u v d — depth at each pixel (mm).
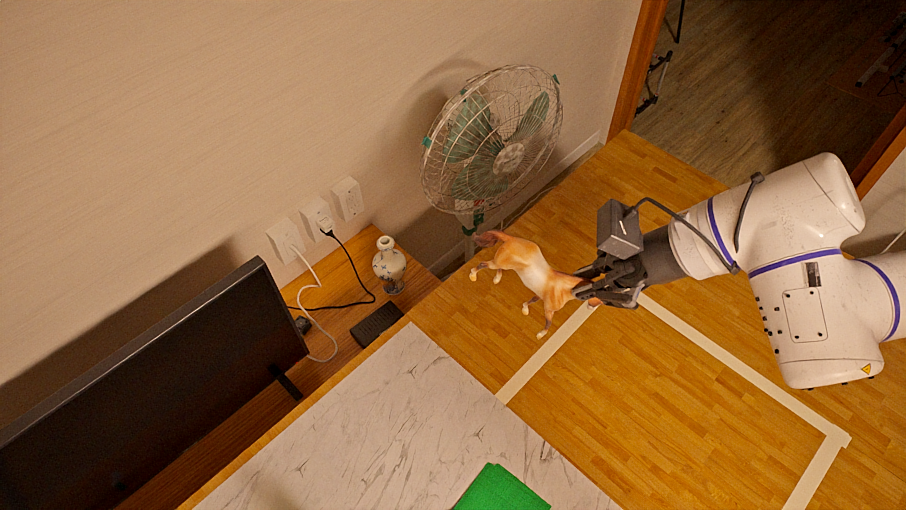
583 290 854
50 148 1044
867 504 1046
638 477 1078
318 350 1637
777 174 672
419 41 1572
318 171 1583
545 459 1098
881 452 1099
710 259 713
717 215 700
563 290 879
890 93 3096
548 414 1151
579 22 2122
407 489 1070
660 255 756
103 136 1100
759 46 3361
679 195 1481
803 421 1136
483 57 1823
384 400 1171
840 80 3164
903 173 1964
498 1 1716
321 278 1780
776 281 651
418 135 1815
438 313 1288
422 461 1099
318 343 1650
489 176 1615
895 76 3157
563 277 877
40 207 1092
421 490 1069
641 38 2387
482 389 1182
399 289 1736
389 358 1225
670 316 1276
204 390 1342
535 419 1145
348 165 1658
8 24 893
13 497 1107
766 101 3080
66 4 933
